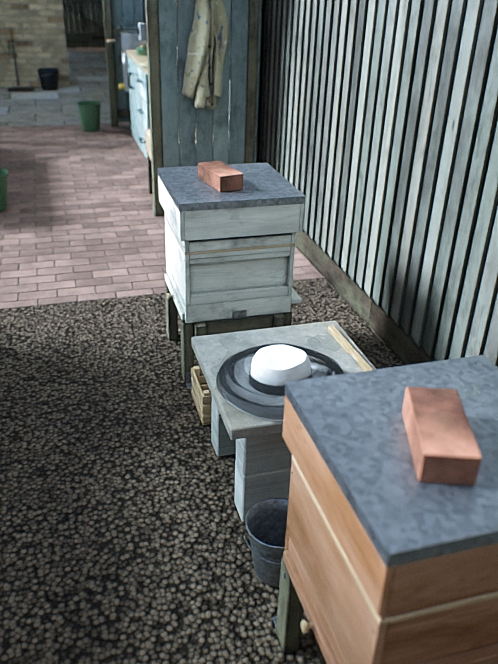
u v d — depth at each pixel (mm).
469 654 1327
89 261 4038
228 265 2708
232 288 2764
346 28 3289
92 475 2372
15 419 2645
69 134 6883
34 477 2355
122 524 2171
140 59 5697
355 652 1288
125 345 3174
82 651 1771
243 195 2590
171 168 2895
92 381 2897
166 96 4400
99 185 5377
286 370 1999
